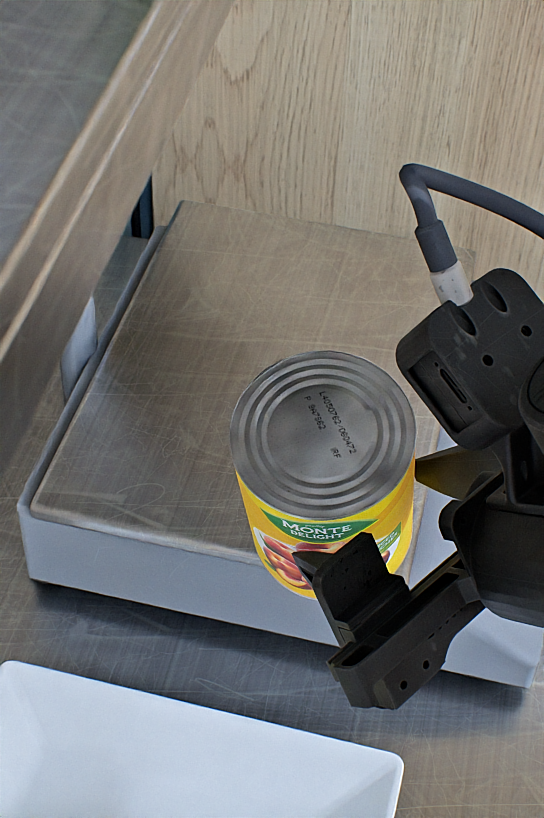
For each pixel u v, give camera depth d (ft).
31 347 0.721
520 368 1.365
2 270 0.664
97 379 2.730
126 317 2.874
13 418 0.712
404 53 3.367
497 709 2.585
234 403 2.692
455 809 2.430
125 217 0.870
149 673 2.621
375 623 1.473
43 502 2.486
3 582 2.771
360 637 1.461
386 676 1.461
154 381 2.731
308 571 1.719
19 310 0.694
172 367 2.763
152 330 2.845
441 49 3.336
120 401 2.686
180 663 2.640
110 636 2.681
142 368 2.758
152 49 0.864
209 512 2.481
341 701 2.588
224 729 2.452
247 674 2.626
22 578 2.780
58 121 0.761
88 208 0.783
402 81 3.426
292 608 2.560
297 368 1.732
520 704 2.595
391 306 2.926
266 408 1.707
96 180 0.792
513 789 2.462
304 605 2.543
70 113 0.767
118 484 2.524
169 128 0.949
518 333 1.380
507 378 1.354
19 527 2.879
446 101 3.440
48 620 2.705
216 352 2.800
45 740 2.471
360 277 2.995
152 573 2.592
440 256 1.348
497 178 3.576
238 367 2.769
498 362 1.357
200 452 2.591
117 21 0.846
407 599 1.499
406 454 1.659
